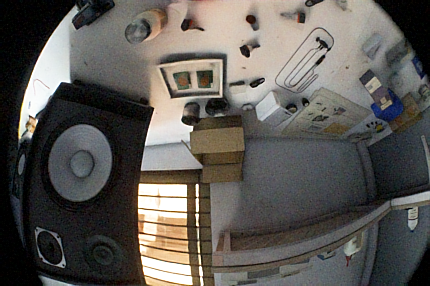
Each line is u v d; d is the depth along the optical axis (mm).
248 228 603
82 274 93
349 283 369
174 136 687
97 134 244
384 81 168
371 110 358
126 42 162
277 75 323
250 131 677
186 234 646
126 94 336
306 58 242
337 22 97
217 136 476
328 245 267
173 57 253
